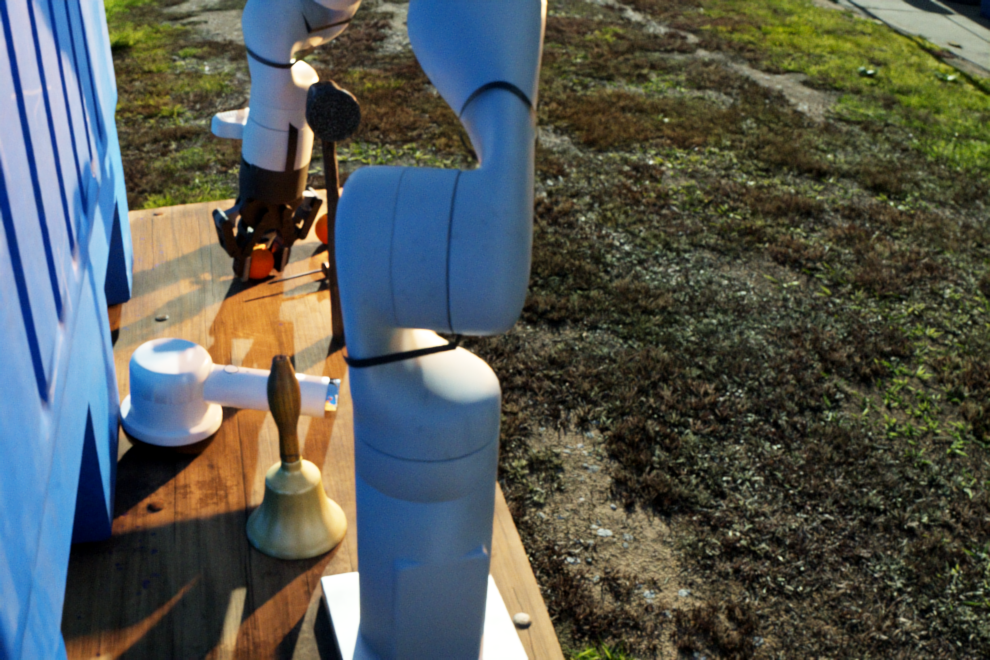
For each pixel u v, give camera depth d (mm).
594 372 2007
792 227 2464
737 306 2162
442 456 594
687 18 4496
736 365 1962
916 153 2846
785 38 4076
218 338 1140
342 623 744
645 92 3524
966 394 1757
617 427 1860
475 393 593
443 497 612
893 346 1911
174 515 900
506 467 1817
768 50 3971
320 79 4000
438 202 522
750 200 2616
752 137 3040
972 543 1421
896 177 2697
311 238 1323
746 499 1637
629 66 3808
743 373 1936
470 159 3054
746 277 2275
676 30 4324
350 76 3974
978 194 2536
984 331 1933
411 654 687
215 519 887
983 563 1394
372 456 621
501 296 520
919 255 2267
